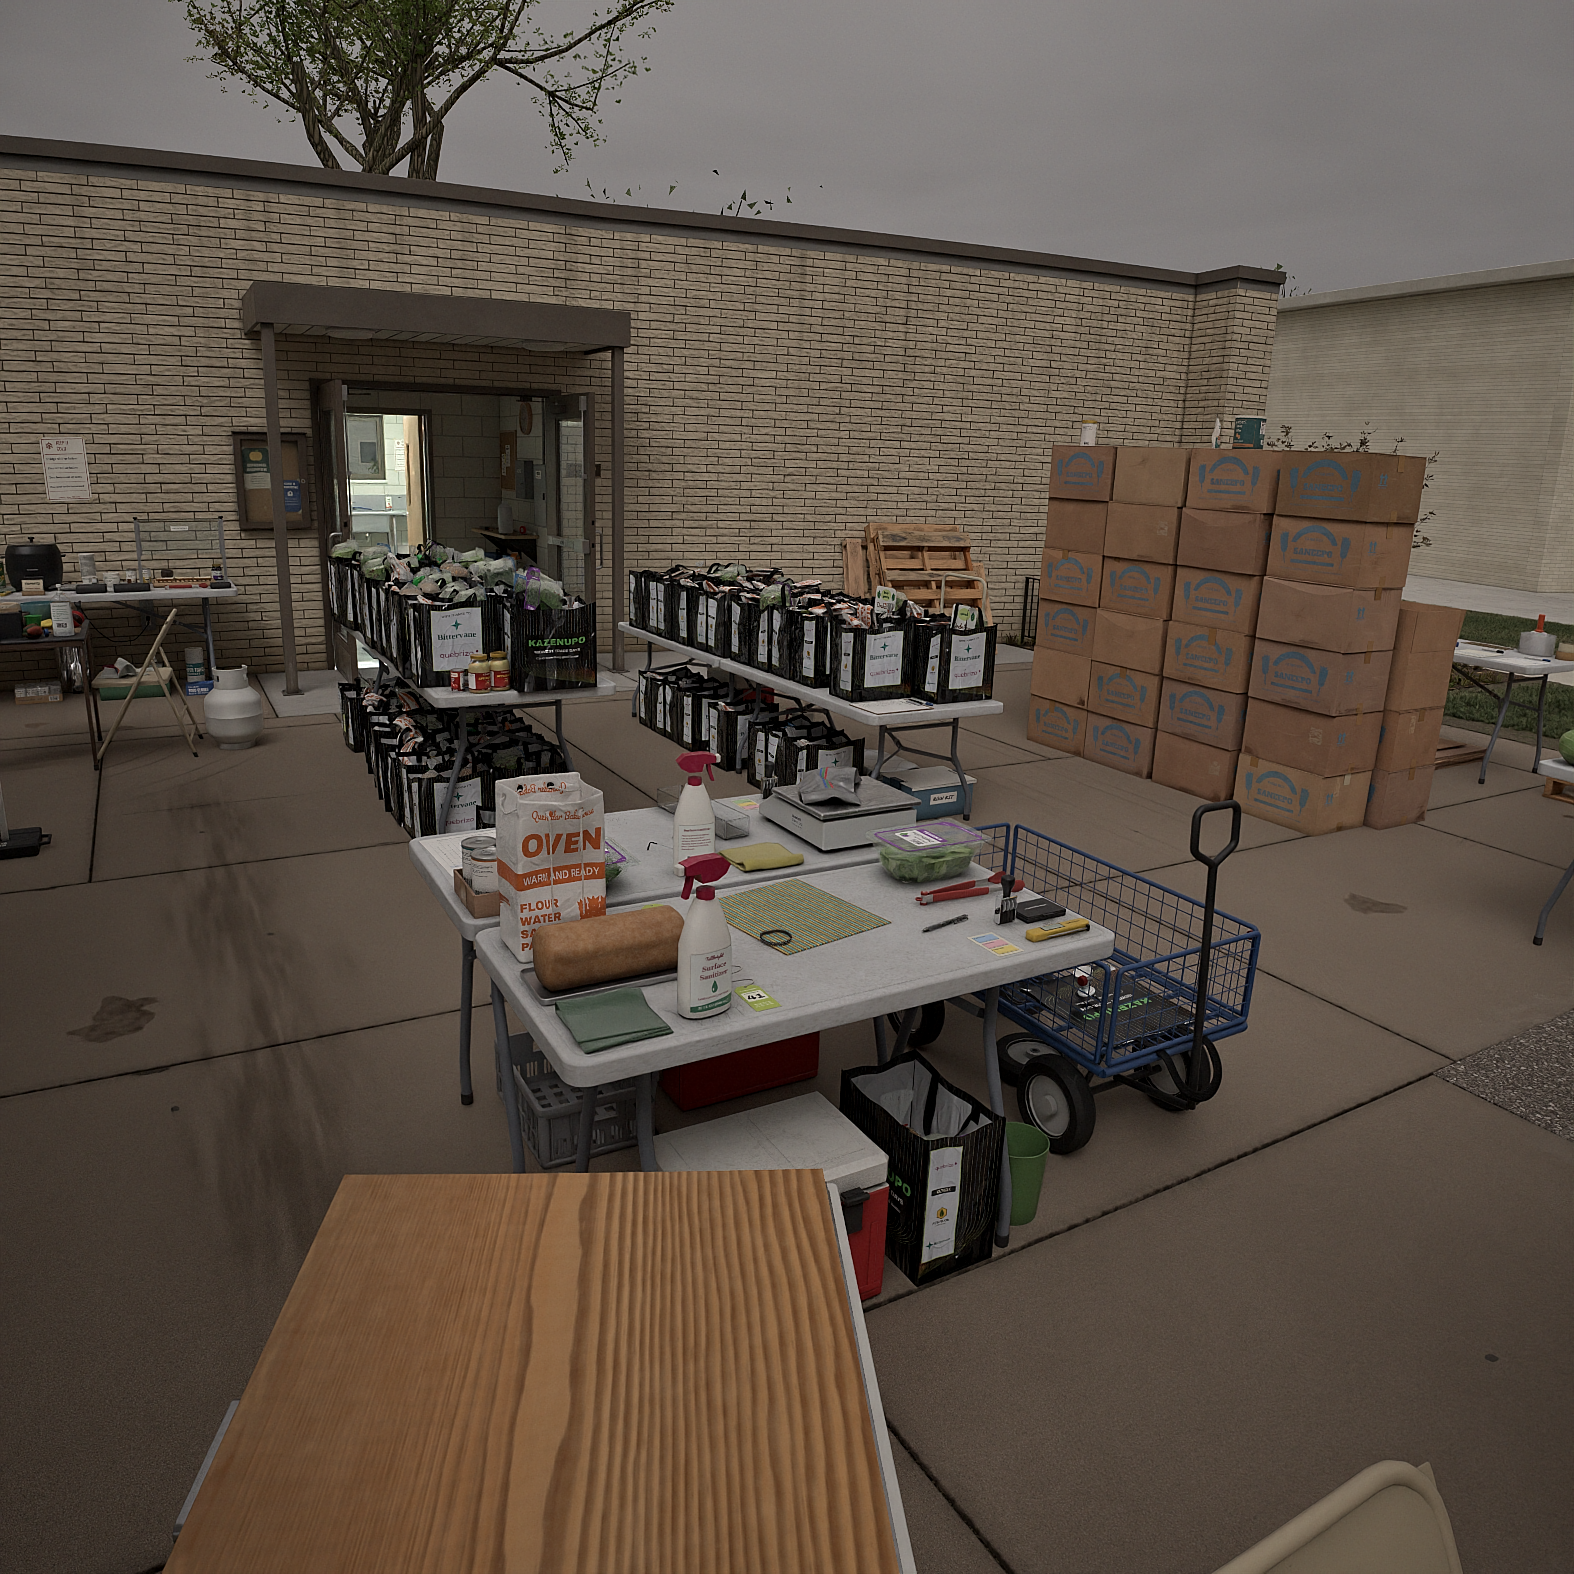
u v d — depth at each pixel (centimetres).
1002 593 1109.0
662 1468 100.6
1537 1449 195.6
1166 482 603.8
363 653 950.5
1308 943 421.4
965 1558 175.0
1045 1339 222.8
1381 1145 291.8
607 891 249.6
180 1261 233.2
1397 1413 204.5
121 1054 312.9
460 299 769.2
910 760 665.4
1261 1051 340.0
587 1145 240.2
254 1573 87.8
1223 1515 183.2
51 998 342.4
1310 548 532.9
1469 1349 220.4
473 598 455.6
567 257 887.1
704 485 979.4
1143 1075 299.9
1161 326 1091.0
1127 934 424.9
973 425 1050.9
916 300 999.6
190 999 346.8
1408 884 487.4
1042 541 1108.9
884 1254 246.7
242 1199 254.6
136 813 520.1
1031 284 1033.0
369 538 1518.0
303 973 368.1
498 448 1154.4
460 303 769.9
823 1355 114.9
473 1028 337.9
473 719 583.5
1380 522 512.8
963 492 1065.7
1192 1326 226.9
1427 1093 317.7
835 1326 119.0
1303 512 533.1
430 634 451.0
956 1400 207.1
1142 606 629.4
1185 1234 255.6
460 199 833.3
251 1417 103.2
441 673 456.9
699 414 961.4
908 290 995.4
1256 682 568.4
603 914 218.3
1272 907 456.2
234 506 814.0
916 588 1027.4
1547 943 427.0
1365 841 545.0
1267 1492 187.7
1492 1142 293.6
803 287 962.3
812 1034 312.7
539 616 449.0
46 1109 284.3
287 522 828.9
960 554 1065.0
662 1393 109.2
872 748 690.2
